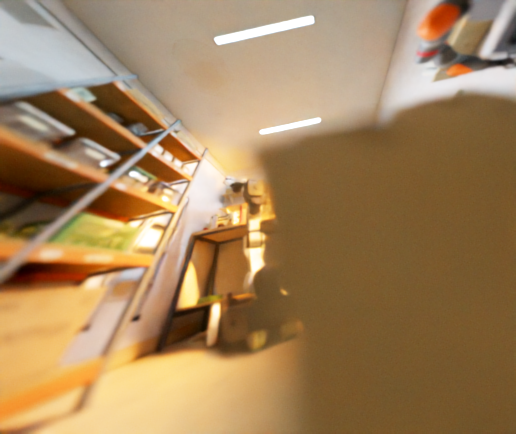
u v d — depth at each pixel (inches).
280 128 107.13
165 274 52.02
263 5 60.81
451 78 60.24
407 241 2.54
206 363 26.35
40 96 30.79
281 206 3.53
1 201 28.46
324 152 5.10
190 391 18.88
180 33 63.10
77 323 22.71
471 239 2.43
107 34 59.91
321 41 73.31
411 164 4.02
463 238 2.46
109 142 41.20
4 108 23.50
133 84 69.16
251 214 3.47
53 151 25.71
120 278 40.54
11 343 17.98
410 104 12.92
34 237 21.14
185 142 62.84
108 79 40.11
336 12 66.06
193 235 68.11
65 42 48.70
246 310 2.14
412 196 3.23
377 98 103.68
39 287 28.95
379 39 76.68
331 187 3.78
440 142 4.60
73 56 49.45
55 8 49.55
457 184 3.31
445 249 2.37
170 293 51.31
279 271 2.47
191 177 58.27
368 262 2.39
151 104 54.79
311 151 5.27
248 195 3.98
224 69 75.66
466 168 3.63
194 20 60.87
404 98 86.02
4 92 23.01
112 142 41.35
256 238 2.98
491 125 4.93
